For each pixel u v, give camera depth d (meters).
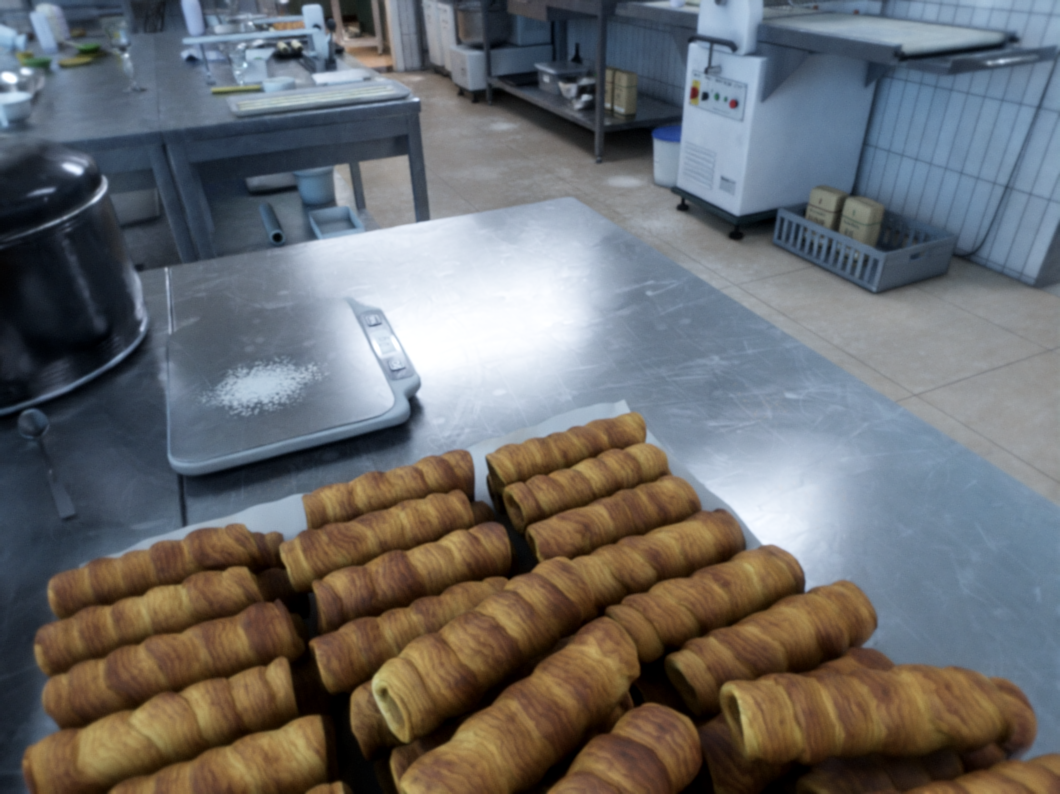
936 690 0.342
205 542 0.501
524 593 0.398
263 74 2.376
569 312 0.950
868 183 3.478
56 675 0.421
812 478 0.662
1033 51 2.399
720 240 3.359
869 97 3.252
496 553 0.494
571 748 0.344
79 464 0.709
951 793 0.304
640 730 0.330
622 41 5.104
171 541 0.503
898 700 0.339
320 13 2.577
